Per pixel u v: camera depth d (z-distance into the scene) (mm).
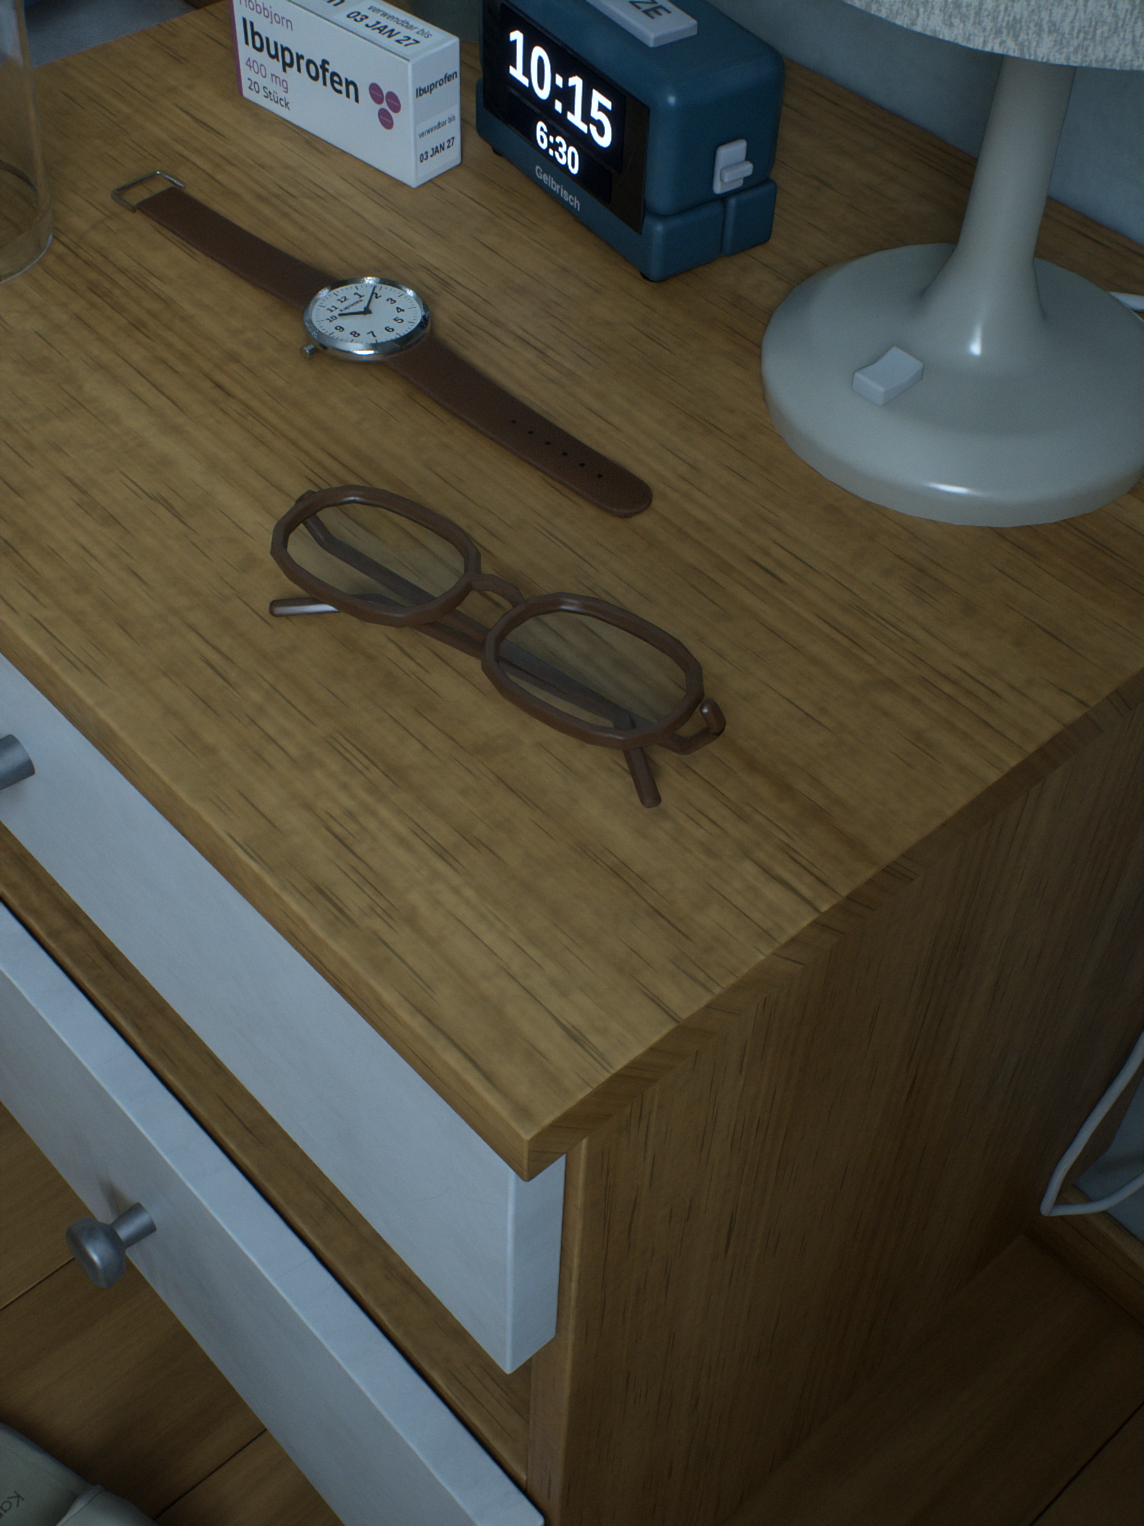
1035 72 496
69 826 564
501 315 603
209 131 671
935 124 701
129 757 479
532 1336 498
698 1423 663
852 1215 645
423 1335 646
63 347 583
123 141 665
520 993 427
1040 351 554
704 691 494
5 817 618
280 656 497
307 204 642
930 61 689
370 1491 705
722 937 440
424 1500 646
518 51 619
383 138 646
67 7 868
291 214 638
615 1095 422
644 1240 507
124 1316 965
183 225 626
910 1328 828
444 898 445
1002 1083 685
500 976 430
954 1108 658
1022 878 555
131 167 653
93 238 624
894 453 537
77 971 743
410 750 476
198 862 486
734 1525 905
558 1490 592
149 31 717
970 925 546
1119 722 532
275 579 517
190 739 476
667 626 510
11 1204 1005
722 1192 530
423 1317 651
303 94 663
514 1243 451
